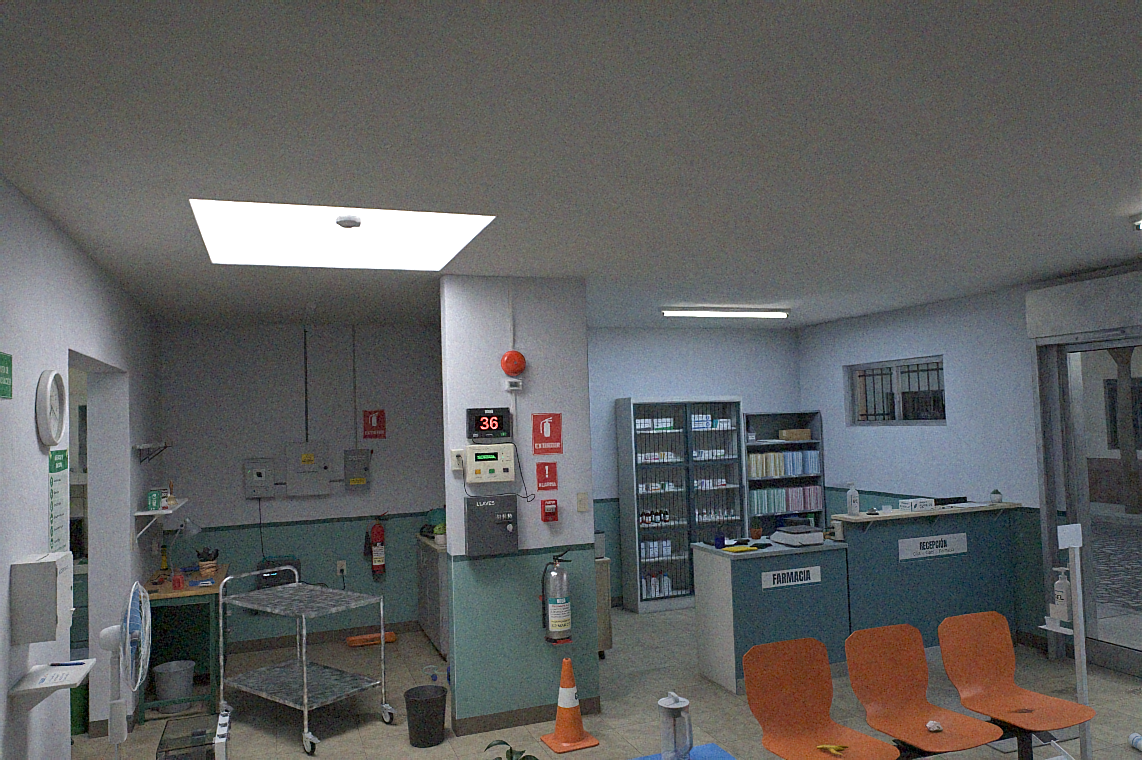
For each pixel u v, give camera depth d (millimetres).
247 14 1749
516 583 4926
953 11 1843
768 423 8552
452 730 4853
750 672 3530
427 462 7313
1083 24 1928
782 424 8612
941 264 5120
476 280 4944
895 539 5808
